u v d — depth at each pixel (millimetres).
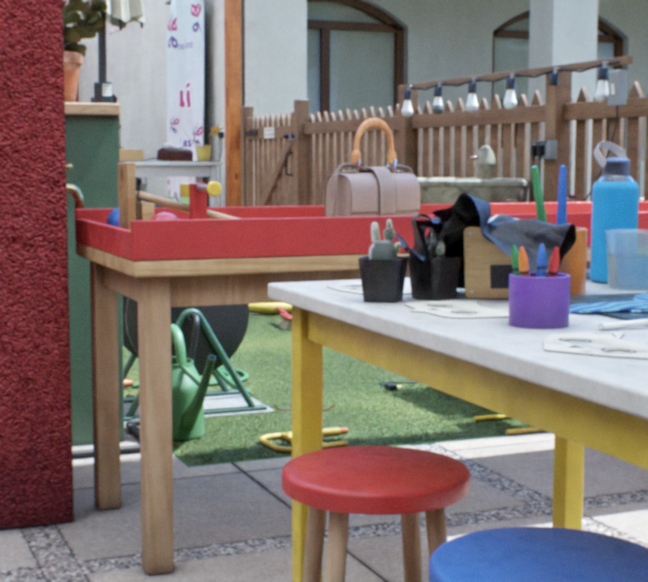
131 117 12147
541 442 3203
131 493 2705
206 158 8896
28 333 2409
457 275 1680
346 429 3232
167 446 2154
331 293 1754
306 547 1762
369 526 2465
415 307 1569
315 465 1705
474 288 1686
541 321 1386
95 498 2598
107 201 3115
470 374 1382
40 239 2398
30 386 2421
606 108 4619
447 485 1606
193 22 9592
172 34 10162
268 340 4999
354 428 3360
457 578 1246
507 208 2951
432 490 1586
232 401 3720
